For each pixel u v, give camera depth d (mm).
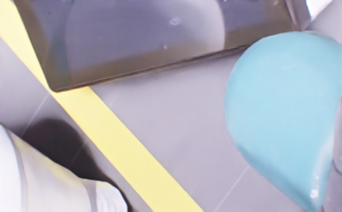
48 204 210
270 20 205
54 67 245
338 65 98
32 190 201
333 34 231
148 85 267
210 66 254
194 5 214
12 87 303
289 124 97
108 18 228
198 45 218
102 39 232
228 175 244
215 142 248
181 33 219
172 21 219
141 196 260
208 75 254
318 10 216
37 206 203
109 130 272
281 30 205
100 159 273
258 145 102
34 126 293
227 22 211
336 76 97
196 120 254
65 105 286
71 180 233
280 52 102
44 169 215
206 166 249
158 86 264
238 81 105
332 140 93
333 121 94
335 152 92
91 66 238
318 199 97
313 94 96
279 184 102
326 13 234
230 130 107
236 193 241
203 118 252
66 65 242
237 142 106
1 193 188
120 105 272
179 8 216
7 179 190
